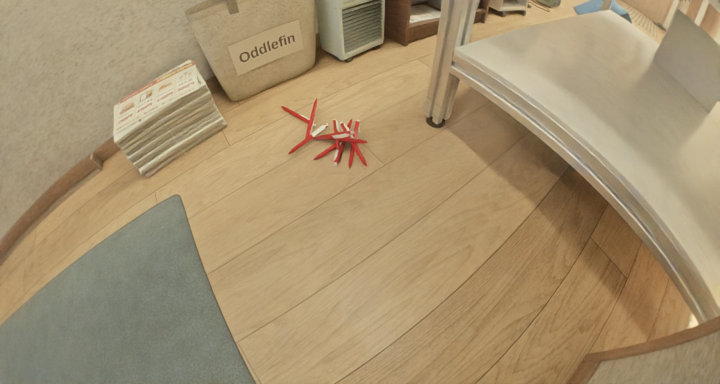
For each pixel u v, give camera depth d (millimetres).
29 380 257
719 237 210
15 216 480
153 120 549
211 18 550
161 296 452
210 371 378
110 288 452
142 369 363
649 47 690
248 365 392
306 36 746
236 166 636
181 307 442
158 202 585
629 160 317
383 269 488
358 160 631
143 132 546
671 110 414
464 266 483
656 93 452
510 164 613
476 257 491
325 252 510
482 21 1090
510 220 530
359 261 498
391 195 576
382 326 431
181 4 560
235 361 392
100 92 554
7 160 389
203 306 446
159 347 393
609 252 465
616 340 354
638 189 285
